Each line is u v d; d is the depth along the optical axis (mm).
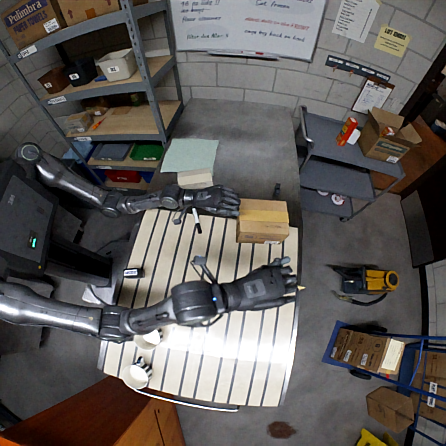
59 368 1218
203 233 836
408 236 1663
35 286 1226
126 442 430
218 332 659
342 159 1049
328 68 899
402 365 1064
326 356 1254
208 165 1000
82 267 1056
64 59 955
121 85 835
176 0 646
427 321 1169
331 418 973
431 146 2428
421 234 1461
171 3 663
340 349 1173
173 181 964
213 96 1301
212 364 604
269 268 406
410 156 2256
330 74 933
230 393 549
